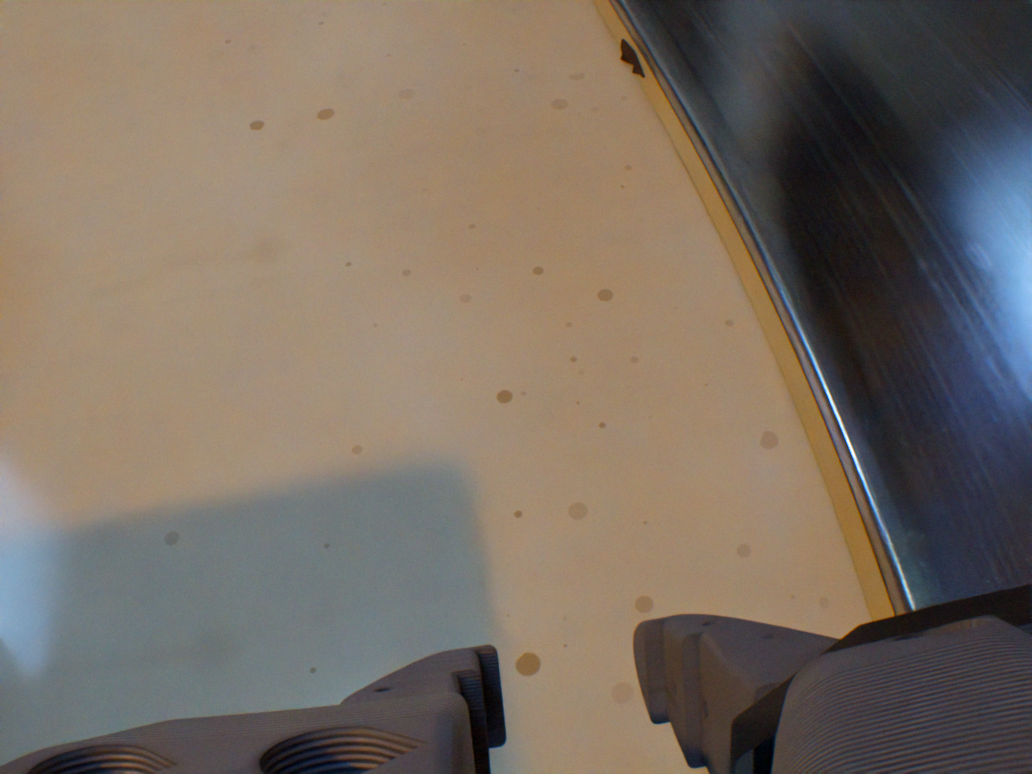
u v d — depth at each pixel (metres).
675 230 0.289
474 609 0.241
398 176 0.341
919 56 0.281
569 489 0.252
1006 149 0.247
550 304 0.288
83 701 0.261
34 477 0.313
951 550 0.191
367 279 0.317
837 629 0.204
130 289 0.350
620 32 0.346
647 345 0.269
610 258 0.291
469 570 0.248
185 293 0.340
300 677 0.246
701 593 0.223
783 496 0.228
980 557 0.187
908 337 0.227
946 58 0.276
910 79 0.276
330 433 0.287
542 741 0.216
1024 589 0.052
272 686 0.247
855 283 0.242
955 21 0.284
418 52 0.380
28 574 0.292
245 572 0.269
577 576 0.237
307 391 0.299
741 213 0.269
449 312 0.299
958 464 0.202
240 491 0.285
